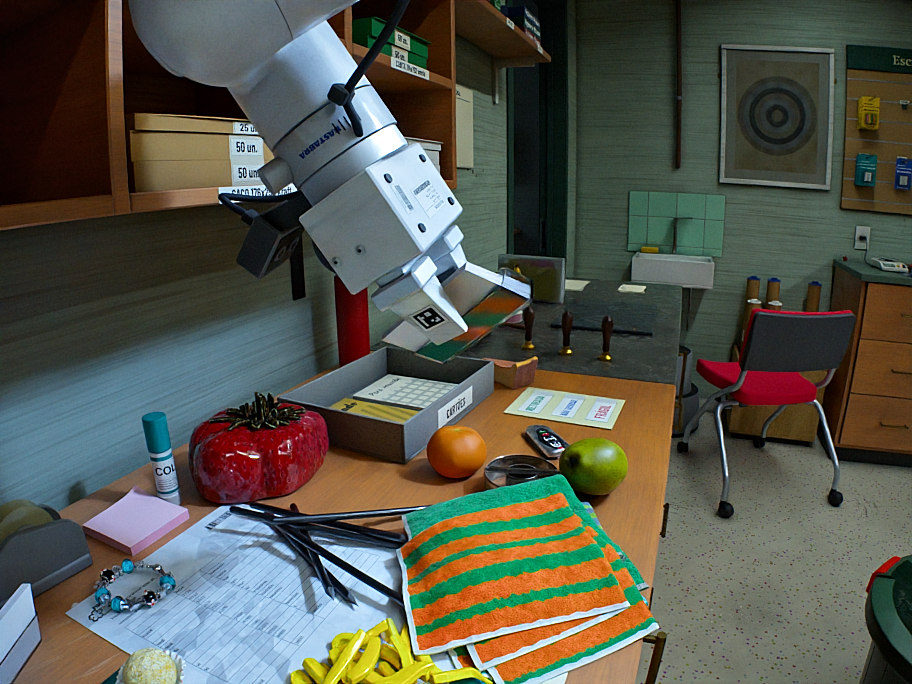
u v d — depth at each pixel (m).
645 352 1.063
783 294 2.741
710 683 1.283
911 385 2.123
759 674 1.286
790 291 2.722
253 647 0.372
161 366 0.682
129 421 0.640
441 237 0.382
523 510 0.476
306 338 0.967
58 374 0.546
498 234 1.865
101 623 0.379
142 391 0.656
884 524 1.859
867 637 1.338
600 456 0.541
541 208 2.819
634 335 1.183
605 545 0.432
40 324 0.521
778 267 2.719
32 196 0.386
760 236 2.719
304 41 0.302
